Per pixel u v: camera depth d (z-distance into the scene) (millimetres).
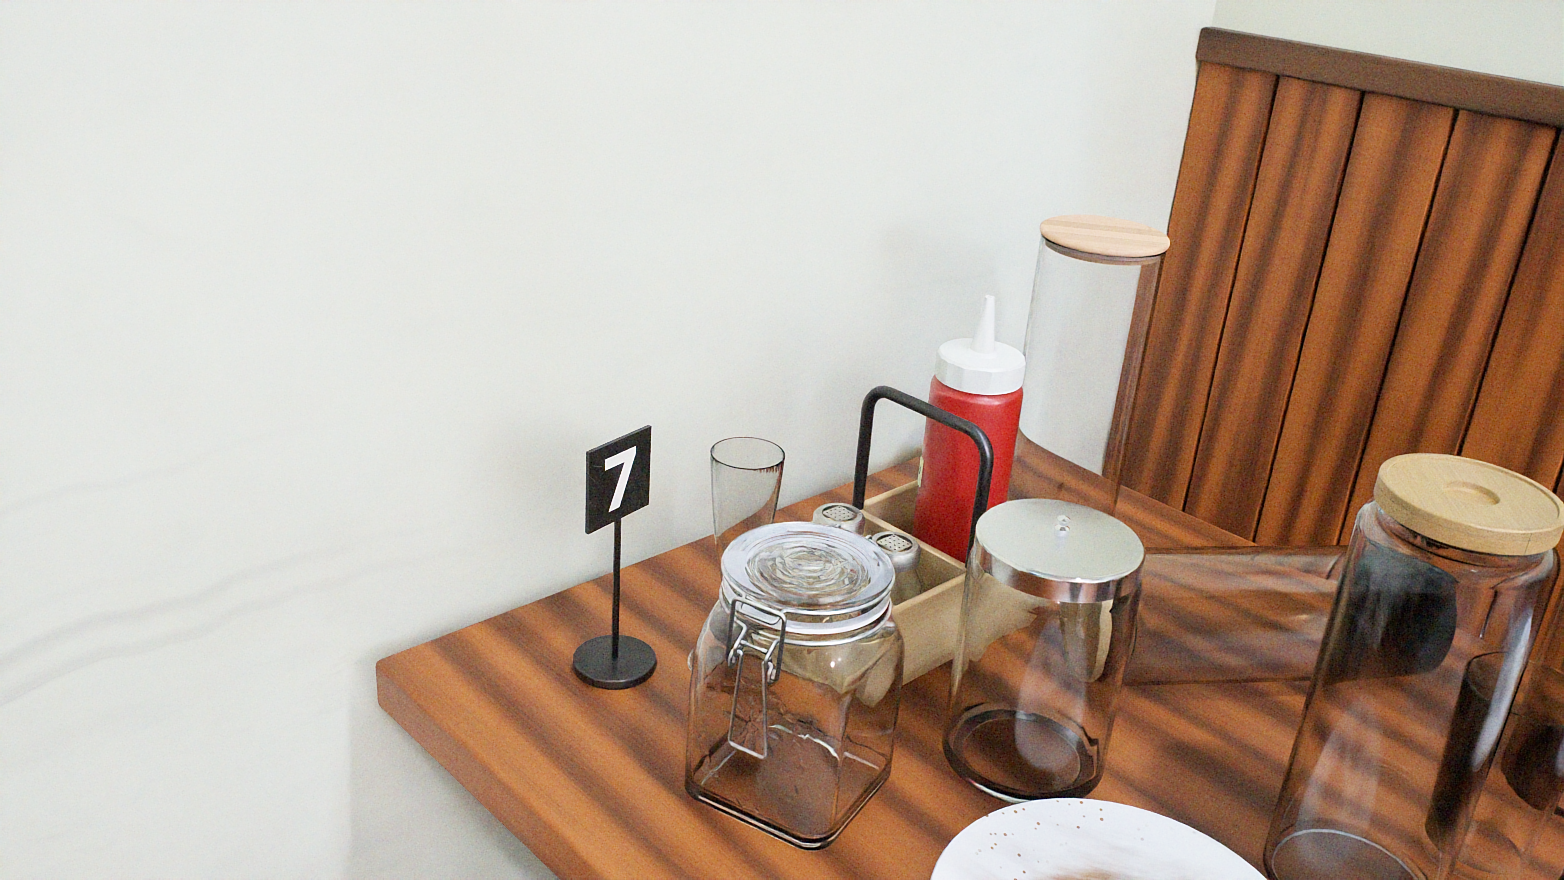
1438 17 1313
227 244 810
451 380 956
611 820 821
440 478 979
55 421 777
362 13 817
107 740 870
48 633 818
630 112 981
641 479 925
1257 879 781
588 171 974
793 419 1229
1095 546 822
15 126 709
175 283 797
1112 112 1410
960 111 1239
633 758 876
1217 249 1530
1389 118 1358
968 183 1285
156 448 824
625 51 960
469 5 864
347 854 1043
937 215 1269
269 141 806
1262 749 932
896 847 817
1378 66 1342
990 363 989
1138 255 1043
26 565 794
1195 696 985
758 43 1043
